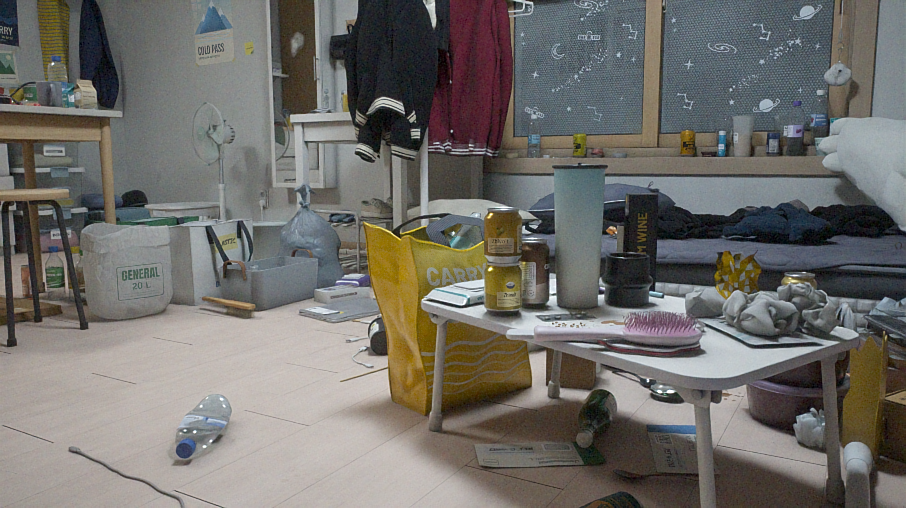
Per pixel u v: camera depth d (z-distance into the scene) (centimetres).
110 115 254.1
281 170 424.7
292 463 126.3
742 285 120.9
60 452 131.6
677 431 139.6
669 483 117.8
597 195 124.0
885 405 126.9
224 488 116.8
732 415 148.9
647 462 126.0
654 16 325.3
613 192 266.4
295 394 163.7
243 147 455.8
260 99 443.4
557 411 151.7
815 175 290.7
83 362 190.7
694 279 207.6
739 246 214.5
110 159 258.9
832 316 104.2
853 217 243.2
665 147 342.0
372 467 124.5
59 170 420.2
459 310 126.2
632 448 132.1
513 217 118.8
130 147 514.1
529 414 150.0
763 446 132.7
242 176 459.3
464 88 305.4
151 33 488.2
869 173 256.2
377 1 265.9
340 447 133.3
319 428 142.8
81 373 180.8
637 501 99.2
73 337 218.0
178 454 126.2
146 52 493.1
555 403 156.7
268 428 142.9
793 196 295.8
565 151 350.8
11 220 408.8
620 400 158.5
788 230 220.0
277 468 124.3
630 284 127.1
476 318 120.6
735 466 124.2
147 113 500.1
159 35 484.3
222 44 454.5
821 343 102.5
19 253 420.2
